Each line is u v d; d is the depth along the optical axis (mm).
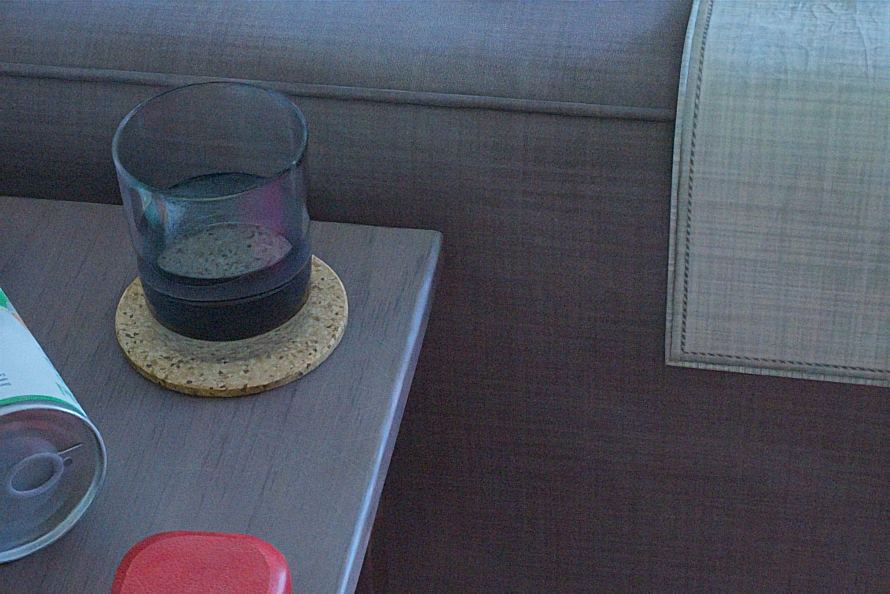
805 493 1178
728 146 1051
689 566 1226
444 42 1088
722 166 1055
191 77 1094
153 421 971
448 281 1125
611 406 1160
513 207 1090
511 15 1102
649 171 1067
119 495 938
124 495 938
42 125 1114
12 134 1119
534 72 1074
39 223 1075
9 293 1037
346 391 980
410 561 1258
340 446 955
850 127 1042
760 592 1229
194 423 969
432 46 1087
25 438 885
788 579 1220
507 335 1140
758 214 1065
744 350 1118
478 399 1172
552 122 1069
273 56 1093
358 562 918
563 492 1205
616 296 1112
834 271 1078
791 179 1052
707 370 1132
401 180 1093
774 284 1089
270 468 947
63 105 1107
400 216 1106
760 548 1209
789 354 1114
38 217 1078
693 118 1052
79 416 887
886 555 1196
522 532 1228
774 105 1047
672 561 1225
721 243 1080
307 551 911
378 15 1106
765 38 1067
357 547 915
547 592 1255
